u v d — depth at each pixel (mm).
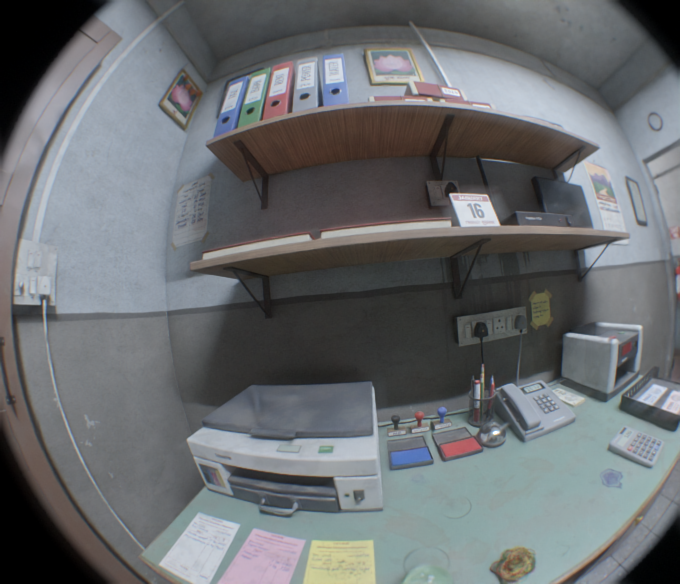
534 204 691
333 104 454
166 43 327
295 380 687
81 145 205
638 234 666
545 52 653
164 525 298
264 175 694
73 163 200
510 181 698
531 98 717
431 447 482
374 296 693
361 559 183
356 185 710
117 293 464
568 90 720
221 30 549
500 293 682
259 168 645
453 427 555
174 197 734
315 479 336
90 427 236
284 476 339
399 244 468
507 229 429
